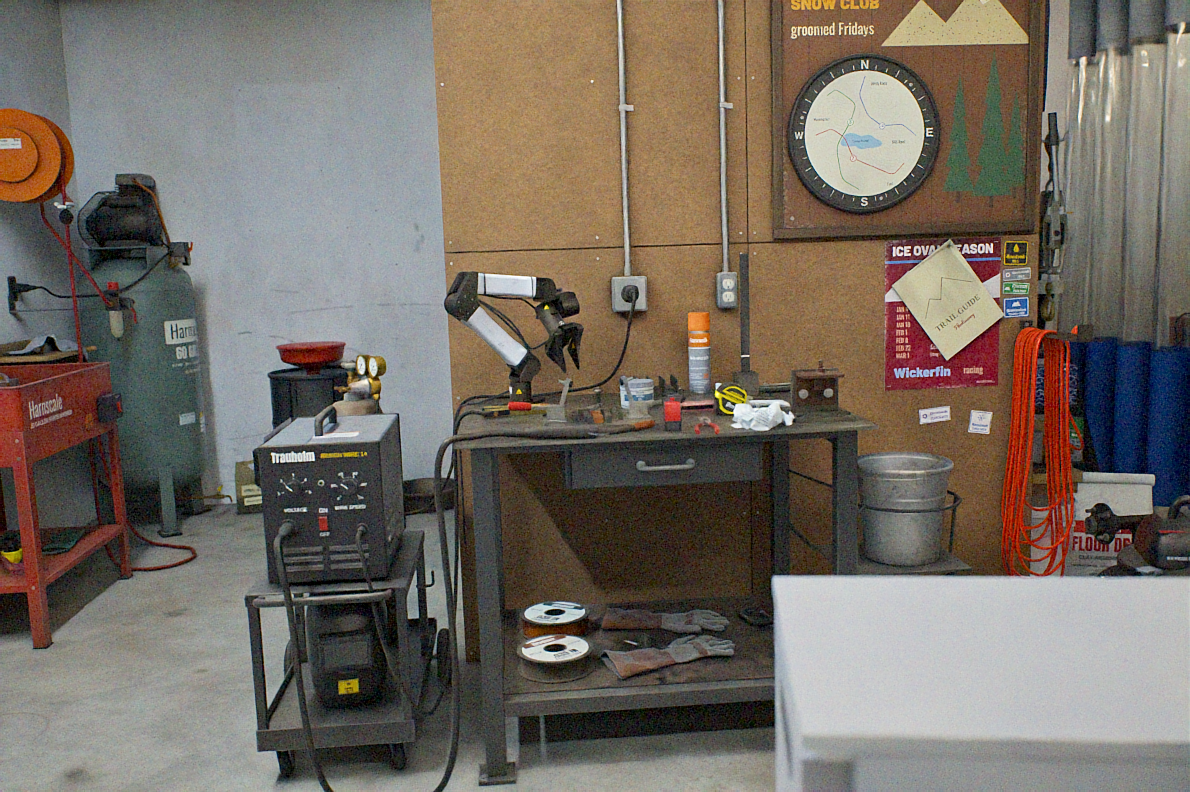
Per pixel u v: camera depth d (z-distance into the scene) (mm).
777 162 3120
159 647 3501
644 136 3097
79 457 5174
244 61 5271
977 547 3361
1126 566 2684
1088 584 1327
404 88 5352
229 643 3517
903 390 3269
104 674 3284
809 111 3101
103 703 3066
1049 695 1010
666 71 3077
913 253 3210
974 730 943
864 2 3087
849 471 2503
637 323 3172
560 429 2394
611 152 3096
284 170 5359
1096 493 3743
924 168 3153
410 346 5535
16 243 4614
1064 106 5645
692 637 2835
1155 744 914
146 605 3939
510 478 3205
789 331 3214
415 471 5628
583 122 3077
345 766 2636
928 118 3133
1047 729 940
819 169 3127
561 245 3121
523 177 3085
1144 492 3706
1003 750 930
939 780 941
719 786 2478
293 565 2490
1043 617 1217
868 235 3173
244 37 5255
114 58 5219
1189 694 1002
